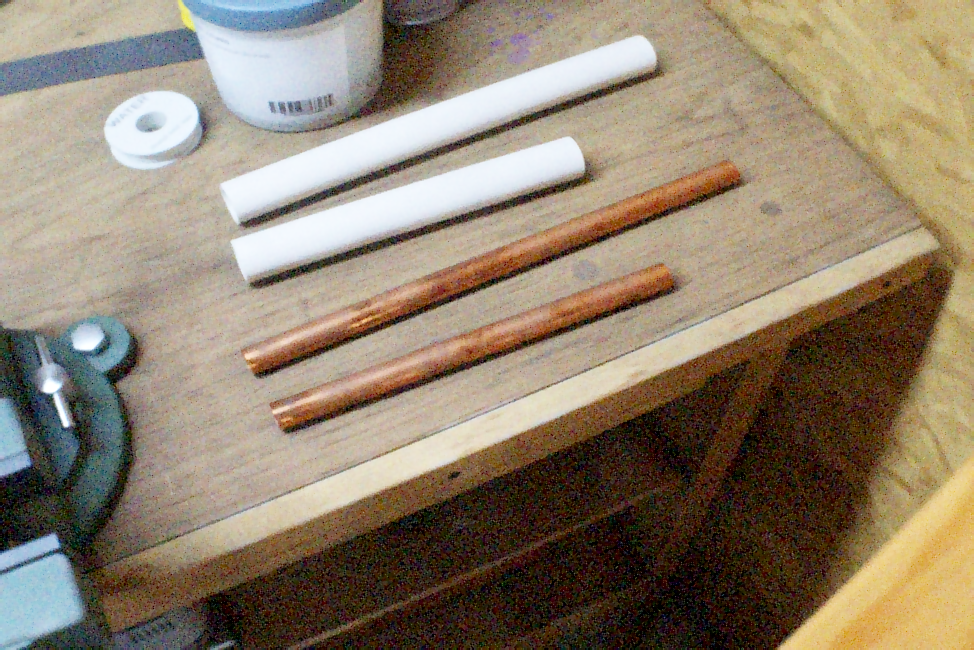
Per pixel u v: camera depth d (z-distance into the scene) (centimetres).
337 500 51.7
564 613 116.4
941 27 55.6
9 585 33.8
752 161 64.3
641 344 56.7
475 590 118.1
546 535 92.2
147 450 53.2
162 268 59.9
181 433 53.8
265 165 64.3
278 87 61.8
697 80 68.5
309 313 58.0
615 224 60.1
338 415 54.4
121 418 53.0
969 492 10.4
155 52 70.5
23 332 55.7
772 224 61.5
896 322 72.3
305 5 56.0
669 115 66.6
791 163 64.3
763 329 57.7
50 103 68.1
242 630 87.2
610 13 72.5
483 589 118.2
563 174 61.6
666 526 107.0
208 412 54.5
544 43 70.6
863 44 62.7
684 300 58.3
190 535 50.6
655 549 113.3
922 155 62.3
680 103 67.3
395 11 70.4
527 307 58.1
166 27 72.2
